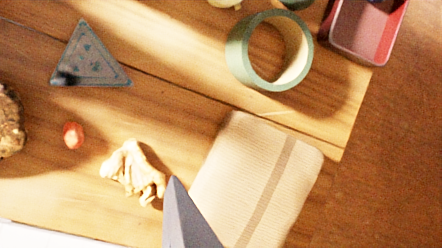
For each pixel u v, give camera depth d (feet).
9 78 1.331
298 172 1.604
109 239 1.515
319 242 4.680
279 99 1.676
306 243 1.818
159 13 1.466
